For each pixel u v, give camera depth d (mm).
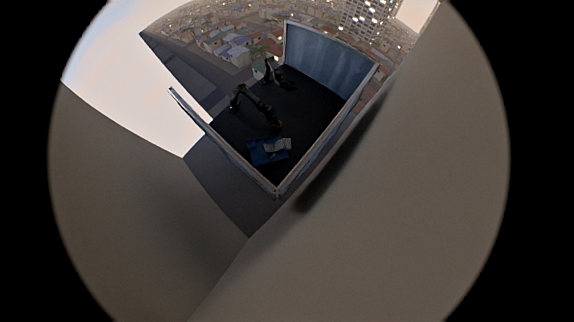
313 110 1421
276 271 292
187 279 484
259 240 952
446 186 75
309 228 389
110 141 574
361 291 85
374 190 236
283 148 1230
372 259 114
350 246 172
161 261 442
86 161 263
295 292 164
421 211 96
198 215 1235
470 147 50
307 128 1361
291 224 613
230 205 1921
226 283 494
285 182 563
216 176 2034
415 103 258
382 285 71
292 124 1371
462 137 67
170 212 872
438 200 78
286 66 1618
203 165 2078
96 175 324
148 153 1134
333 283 129
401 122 300
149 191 795
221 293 390
